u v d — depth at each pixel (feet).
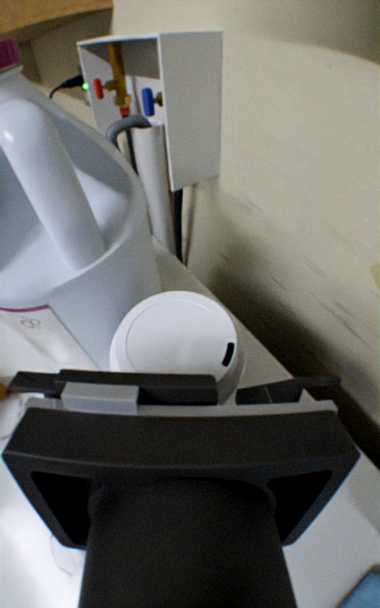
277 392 0.373
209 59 0.863
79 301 0.556
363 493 0.705
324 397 1.642
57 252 0.511
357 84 0.578
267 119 0.929
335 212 0.932
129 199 0.566
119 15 1.120
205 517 0.172
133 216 0.561
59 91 2.803
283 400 0.350
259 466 0.205
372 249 0.875
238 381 0.548
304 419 0.252
